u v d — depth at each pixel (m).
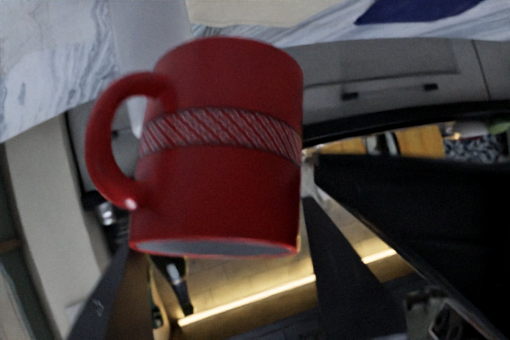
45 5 0.199
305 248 1.504
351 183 0.136
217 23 0.381
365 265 0.144
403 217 0.139
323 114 0.811
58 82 0.373
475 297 0.147
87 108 0.667
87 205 0.699
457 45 0.850
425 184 0.130
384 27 0.543
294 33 0.505
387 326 0.120
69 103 0.467
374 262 1.532
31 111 0.417
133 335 0.165
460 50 0.856
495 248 0.136
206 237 0.142
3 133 0.432
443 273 0.145
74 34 0.277
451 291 0.131
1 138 0.447
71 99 0.455
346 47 0.789
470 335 0.184
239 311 1.392
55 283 0.692
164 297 1.399
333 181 0.136
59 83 0.378
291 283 1.512
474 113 0.892
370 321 0.123
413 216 0.139
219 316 1.398
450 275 0.145
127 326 0.161
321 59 0.783
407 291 1.305
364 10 0.450
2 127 0.408
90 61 0.361
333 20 0.477
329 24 0.492
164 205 0.142
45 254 0.672
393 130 0.847
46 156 0.626
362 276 0.141
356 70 0.810
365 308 0.127
